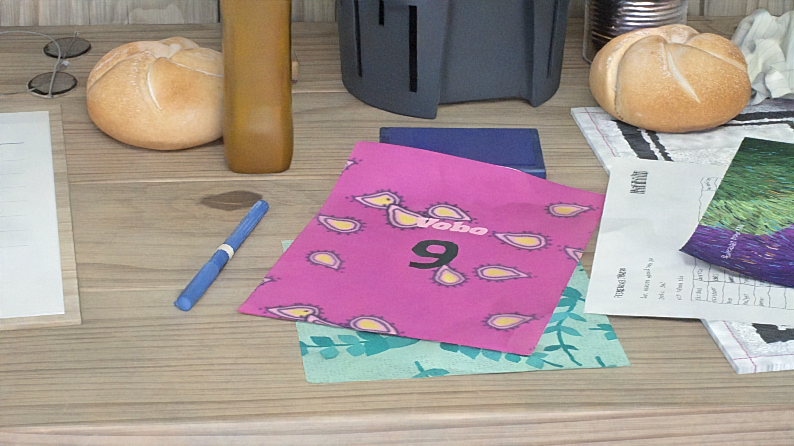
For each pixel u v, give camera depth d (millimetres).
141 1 1515
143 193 1219
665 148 1286
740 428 999
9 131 1294
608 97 1307
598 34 1419
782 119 1335
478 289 1101
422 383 1010
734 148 1287
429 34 1304
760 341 1046
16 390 997
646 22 1401
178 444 975
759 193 1219
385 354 1035
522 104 1364
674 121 1287
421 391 1002
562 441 993
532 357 1033
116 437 970
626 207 1199
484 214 1192
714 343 1053
